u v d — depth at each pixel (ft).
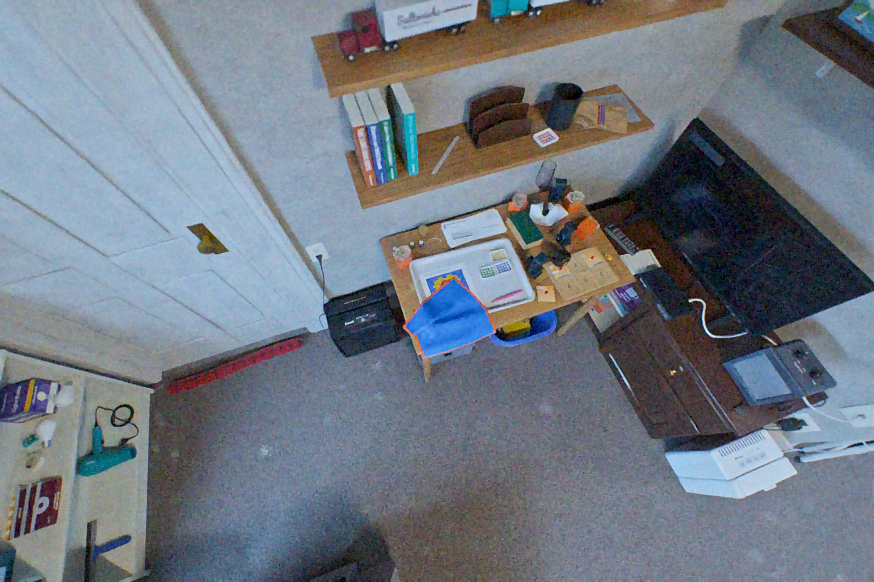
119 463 5.378
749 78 4.167
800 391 3.628
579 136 3.514
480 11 2.635
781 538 5.118
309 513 5.389
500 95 3.326
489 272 4.499
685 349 4.575
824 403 4.261
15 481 4.395
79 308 4.323
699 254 4.734
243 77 2.617
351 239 4.726
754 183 3.838
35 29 2.016
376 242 4.973
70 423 4.697
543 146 3.445
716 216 4.352
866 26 2.994
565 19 2.560
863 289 3.248
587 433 5.815
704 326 4.665
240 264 4.578
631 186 6.014
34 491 4.261
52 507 4.180
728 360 4.497
